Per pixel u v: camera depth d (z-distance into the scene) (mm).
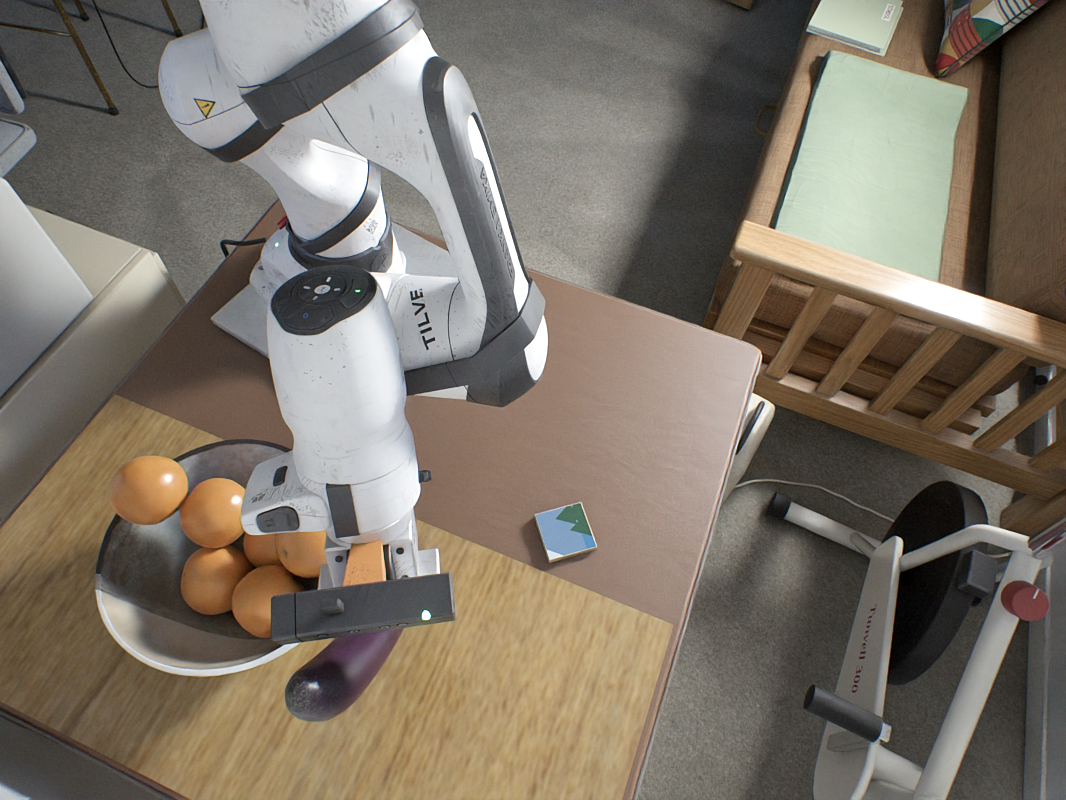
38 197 1994
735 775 1334
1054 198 1288
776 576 1541
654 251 2017
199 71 613
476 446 873
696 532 831
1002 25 1681
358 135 410
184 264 1897
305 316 439
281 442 861
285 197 746
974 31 1726
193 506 688
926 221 1532
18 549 774
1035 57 1605
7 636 727
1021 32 1731
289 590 685
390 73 394
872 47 1860
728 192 2161
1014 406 1810
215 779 672
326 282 463
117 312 972
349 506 498
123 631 663
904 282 1215
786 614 1499
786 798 1319
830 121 1665
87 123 2163
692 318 1899
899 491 1665
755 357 967
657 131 2290
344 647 527
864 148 1628
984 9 1708
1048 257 1224
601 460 873
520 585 786
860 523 1617
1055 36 1565
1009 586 927
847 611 1509
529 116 2293
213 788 668
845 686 1194
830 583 1539
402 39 393
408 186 2097
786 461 1690
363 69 383
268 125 414
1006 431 1386
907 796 954
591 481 857
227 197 2033
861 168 1590
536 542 814
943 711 1414
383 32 384
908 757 1366
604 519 833
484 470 857
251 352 926
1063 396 1261
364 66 383
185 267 1892
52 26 2407
